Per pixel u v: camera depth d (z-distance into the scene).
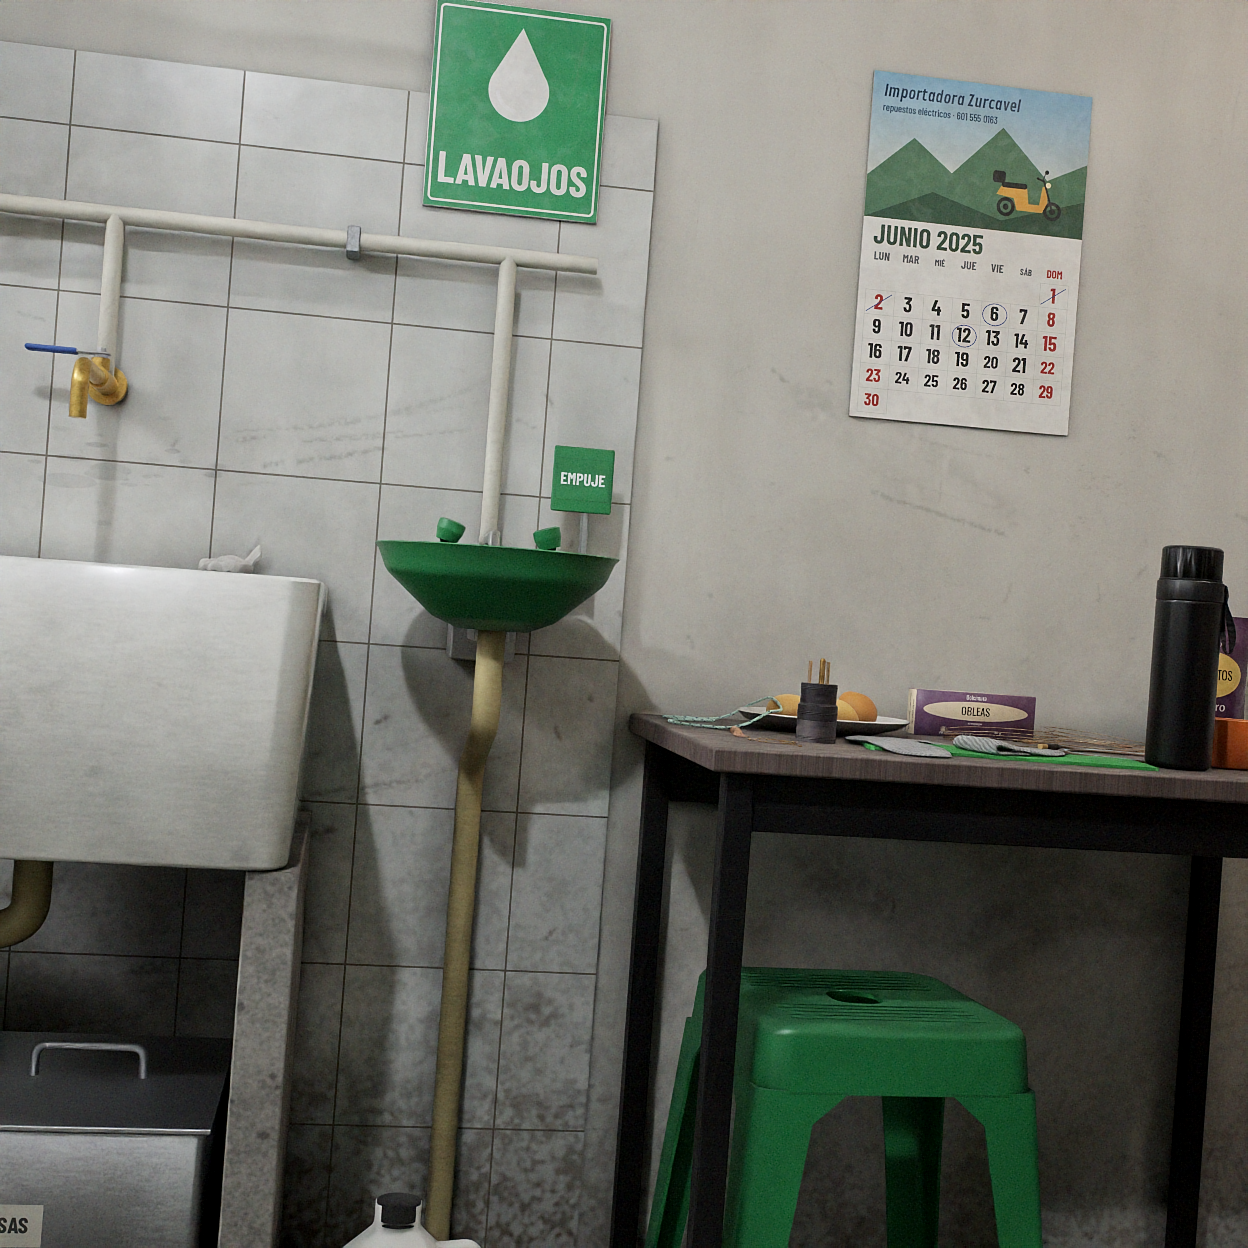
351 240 2.079
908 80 2.242
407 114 2.138
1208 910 2.270
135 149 2.087
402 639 2.143
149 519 2.094
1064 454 2.285
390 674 2.141
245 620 1.606
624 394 2.184
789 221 2.223
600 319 2.178
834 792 1.734
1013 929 2.281
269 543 2.117
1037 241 2.272
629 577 2.195
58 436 2.077
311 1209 2.133
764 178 2.218
